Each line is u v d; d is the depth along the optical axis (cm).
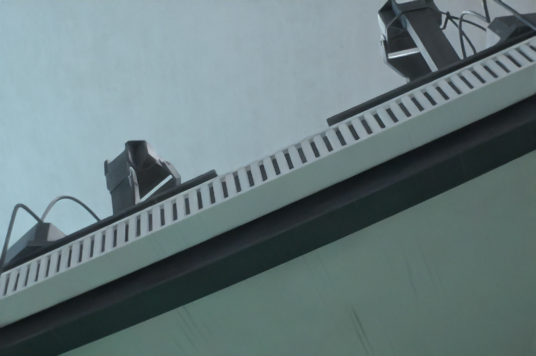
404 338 75.6
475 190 66.7
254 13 228.0
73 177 248.0
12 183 245.1
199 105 241.7
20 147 238.6
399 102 63.2
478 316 75.9
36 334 63.2
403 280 71.1
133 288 63.0
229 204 61.1
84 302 64.2
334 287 70.0
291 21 231.3
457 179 61.4
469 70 62.6
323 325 72.5
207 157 252.4
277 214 63.4
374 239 67.7
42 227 74.1
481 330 77.2
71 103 233.6
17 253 70.2
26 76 225.9
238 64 236.3
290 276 68.4
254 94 242.8
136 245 61.8
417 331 75.4
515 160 65.7
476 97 59.5
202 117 244.2
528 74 59.1
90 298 64.3
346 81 245.6
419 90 62.8
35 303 63.4
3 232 254.8
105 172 116.8
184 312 68.7
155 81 234.6
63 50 223.7
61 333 63.4
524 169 66.4
